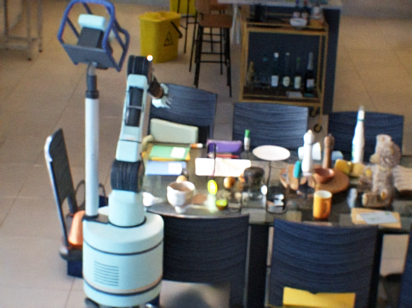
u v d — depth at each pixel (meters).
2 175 6.592
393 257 5.662
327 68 8.160
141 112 3.676
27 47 9.502
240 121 5.291
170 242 3.832
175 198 4.155
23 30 10.791
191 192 4.168
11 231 5.743
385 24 12.099
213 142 4.904
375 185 4.385
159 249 3.665
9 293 5.019
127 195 3.634
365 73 9.721
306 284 3.887
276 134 5.312
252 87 8.040
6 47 9.539
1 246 5.543
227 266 3.903
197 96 5.502
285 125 5.297
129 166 3.616
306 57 8.135
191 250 3.839
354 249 3.797
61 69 9.291
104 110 8.111
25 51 9.890
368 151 5.256
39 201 6.195
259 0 8.018
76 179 6.589
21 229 5.776
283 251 3.847
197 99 5.503
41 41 9.848
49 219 5.935
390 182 4.317
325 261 3.819
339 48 10.717
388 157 4.303
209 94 5.445
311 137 4.558
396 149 4.297
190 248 3.834
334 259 3.813
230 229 3.815
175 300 4.033
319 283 3.874
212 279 3.918
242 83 7.702
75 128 7.623
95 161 3.632
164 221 3.789
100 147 7.229
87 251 3.634
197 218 3.763
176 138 5.431
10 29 10.811
